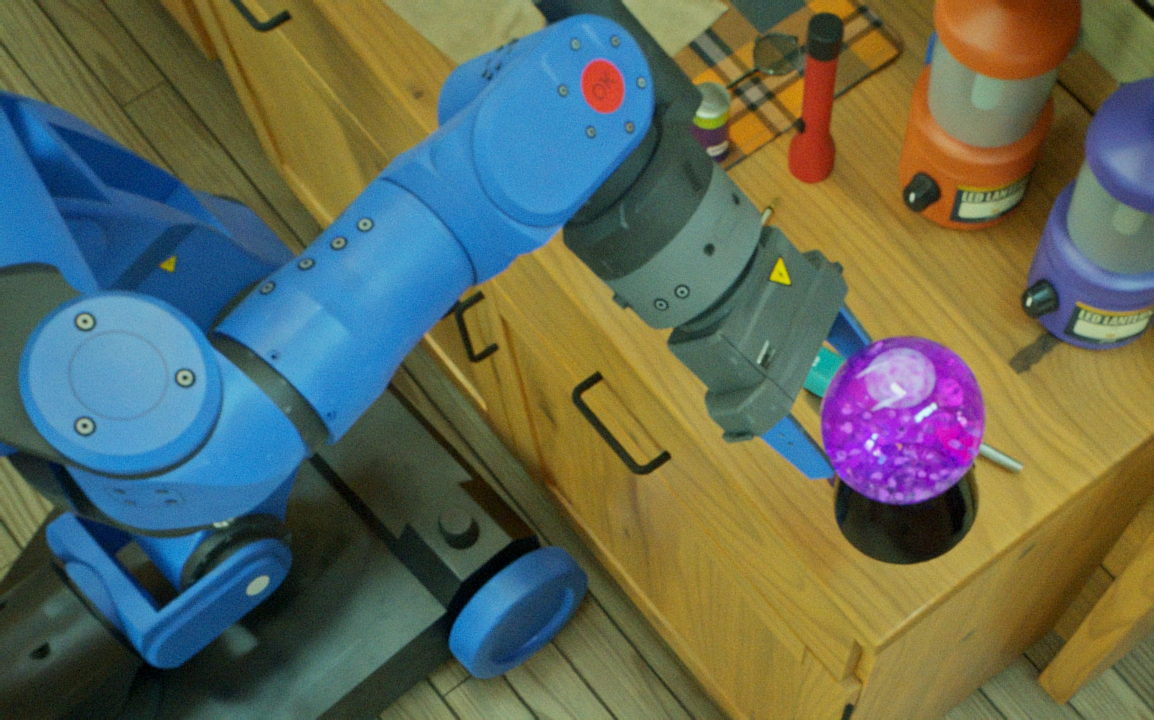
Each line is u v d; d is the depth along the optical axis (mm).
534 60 628
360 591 1710
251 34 1555
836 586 1047
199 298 1238
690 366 781
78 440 558
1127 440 1084
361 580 1714
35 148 1101
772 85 1165
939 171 1075
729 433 796
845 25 1183
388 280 631
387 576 1716
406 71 1168
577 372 1287
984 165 1052
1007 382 1096
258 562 1562
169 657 1572
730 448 1077
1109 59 1083
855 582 1048
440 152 624
